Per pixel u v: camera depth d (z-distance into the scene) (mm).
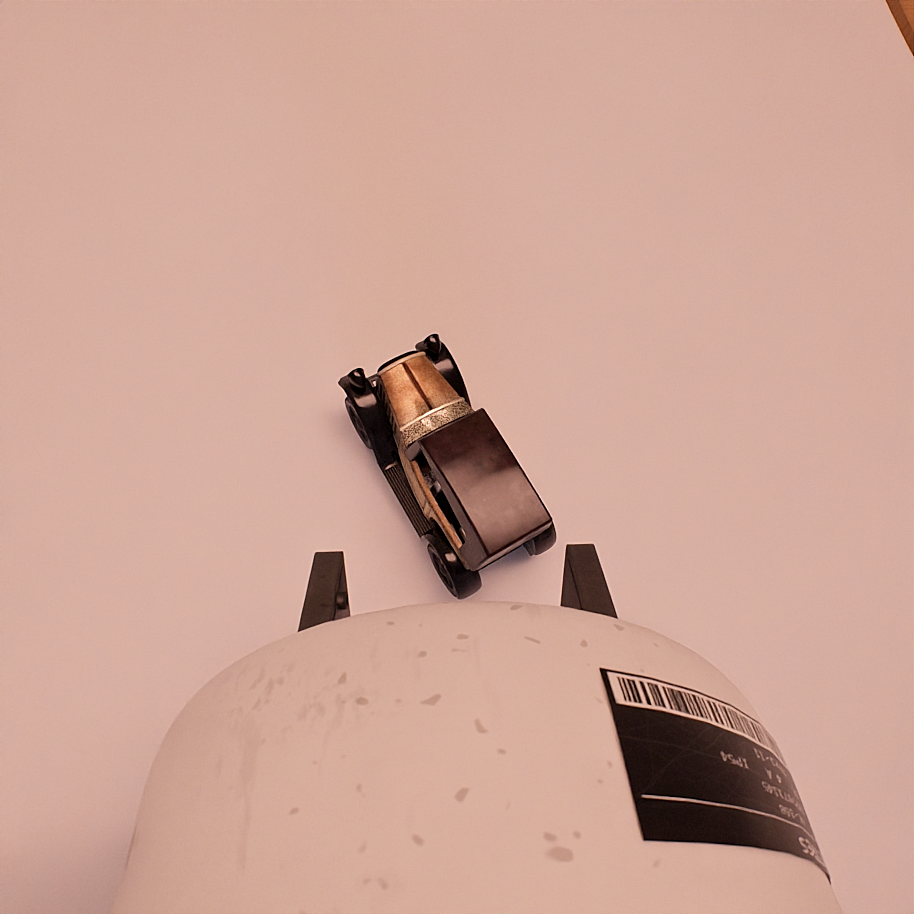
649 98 204
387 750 58
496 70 198
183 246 165
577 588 100
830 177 206
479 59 198
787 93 216
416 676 65
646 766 59
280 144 178
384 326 166
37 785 122
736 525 163
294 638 76
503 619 73
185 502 146
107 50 182
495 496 124
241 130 178
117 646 134
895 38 243
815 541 164
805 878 55
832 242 196
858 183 207
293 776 58
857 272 194
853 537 166
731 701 73
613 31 212
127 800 125
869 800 145
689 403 171
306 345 161
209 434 151
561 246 181
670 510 161
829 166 207
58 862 118
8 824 119
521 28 206
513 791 55
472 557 126
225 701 70
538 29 207
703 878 50
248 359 158
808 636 156
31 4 184
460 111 191
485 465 125
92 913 116
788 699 151
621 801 55
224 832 55
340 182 177
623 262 182
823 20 237
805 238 195
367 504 151
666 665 72
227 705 69
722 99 209
